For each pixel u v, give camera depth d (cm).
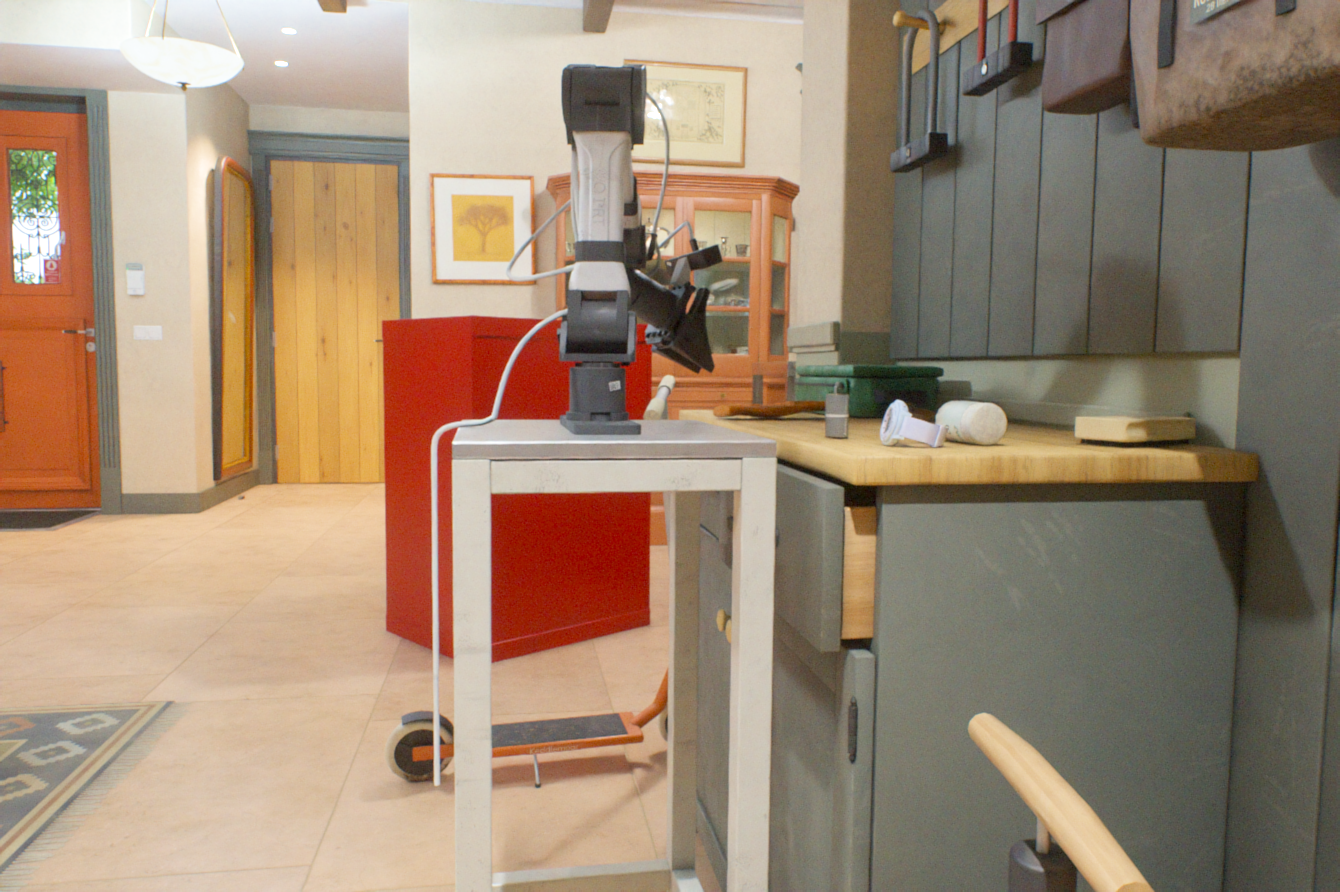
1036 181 133.7
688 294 138.5
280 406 700.1
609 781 204.7
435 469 108.5
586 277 106.1
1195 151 102.8
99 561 424.8
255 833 180.4
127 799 193.9
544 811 190.6
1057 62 112.7
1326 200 86.3
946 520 90.7
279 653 292.7
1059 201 128.2
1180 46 76.1
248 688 260.9
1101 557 93.6
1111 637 94.5
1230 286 97.8
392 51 561.7
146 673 272.5
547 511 296.3
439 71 492.0
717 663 154.6
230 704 248.5
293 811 189.4
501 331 279.9
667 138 132.0
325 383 703.9
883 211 183.4
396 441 307.7
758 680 94.2
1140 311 111.8
